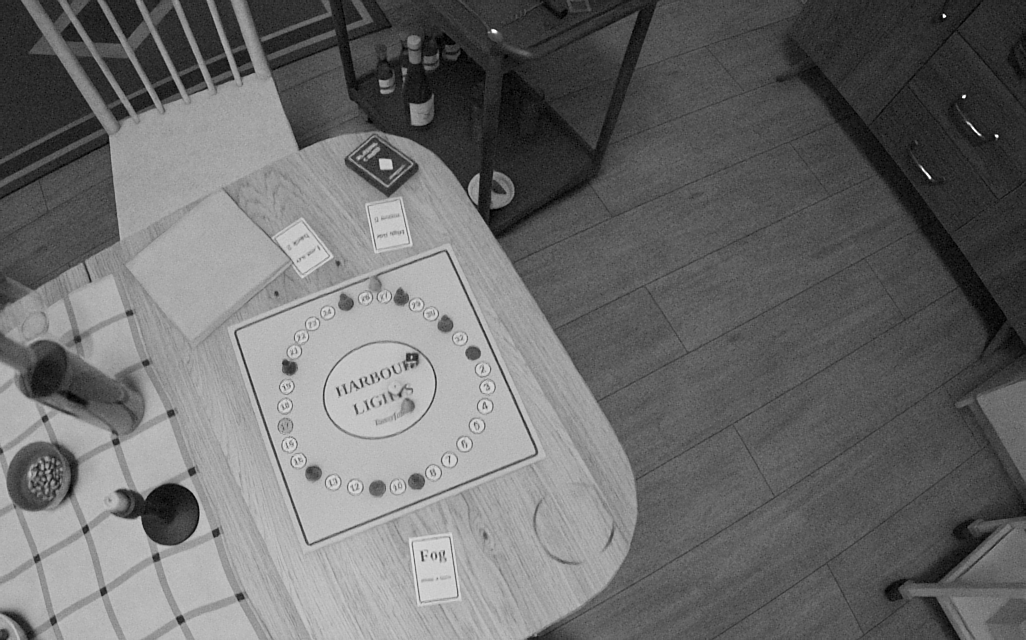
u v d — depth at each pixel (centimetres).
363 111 173.0
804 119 180.2
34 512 81.9
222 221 90.2
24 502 79.5
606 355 163.7
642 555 153.3
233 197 91.7
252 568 80.5
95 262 89.8
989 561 130.1
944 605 130.6
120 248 90.2
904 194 174.8
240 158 125.5
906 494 155.5
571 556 80.7
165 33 188.5
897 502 155.1
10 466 79.2
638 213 172.4
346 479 82.6
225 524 81.6
